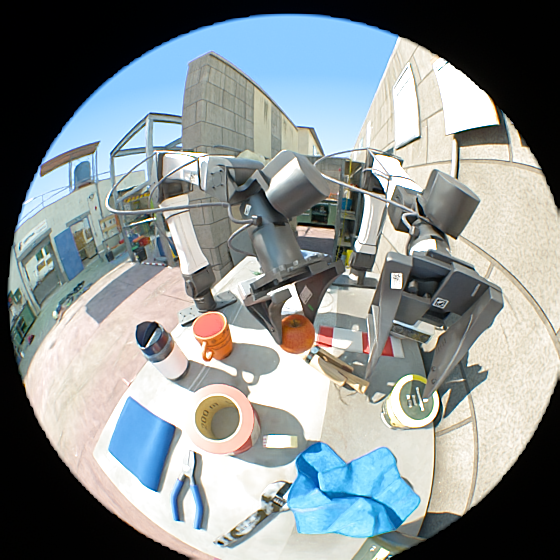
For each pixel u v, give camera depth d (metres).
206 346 0.286
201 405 0.212
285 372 0.336
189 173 0.206
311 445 0.209
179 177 0.222
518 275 0.083
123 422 0.169
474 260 0.201
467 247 0.222
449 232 0.119
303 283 0.262
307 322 0.253
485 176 0.111
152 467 0.116
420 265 0.110
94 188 2.808
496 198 0.103
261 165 0.196
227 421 0.243
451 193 0.090
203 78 0.351
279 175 0.151
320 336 0.415
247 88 0.752
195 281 0.380
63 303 1.680
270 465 0.182
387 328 0.128
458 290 0.094
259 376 0.327
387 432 0.212
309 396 0.292
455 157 0.173
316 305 0.250
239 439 0.171
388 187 0.246
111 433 0.135
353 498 0.111
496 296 0.062
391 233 0.744
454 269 0.087
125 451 0.118
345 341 0.399
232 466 0.173
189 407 0.199
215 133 0.781
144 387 0.262
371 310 0.178
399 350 0.364
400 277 0.109
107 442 0.110
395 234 0.688
